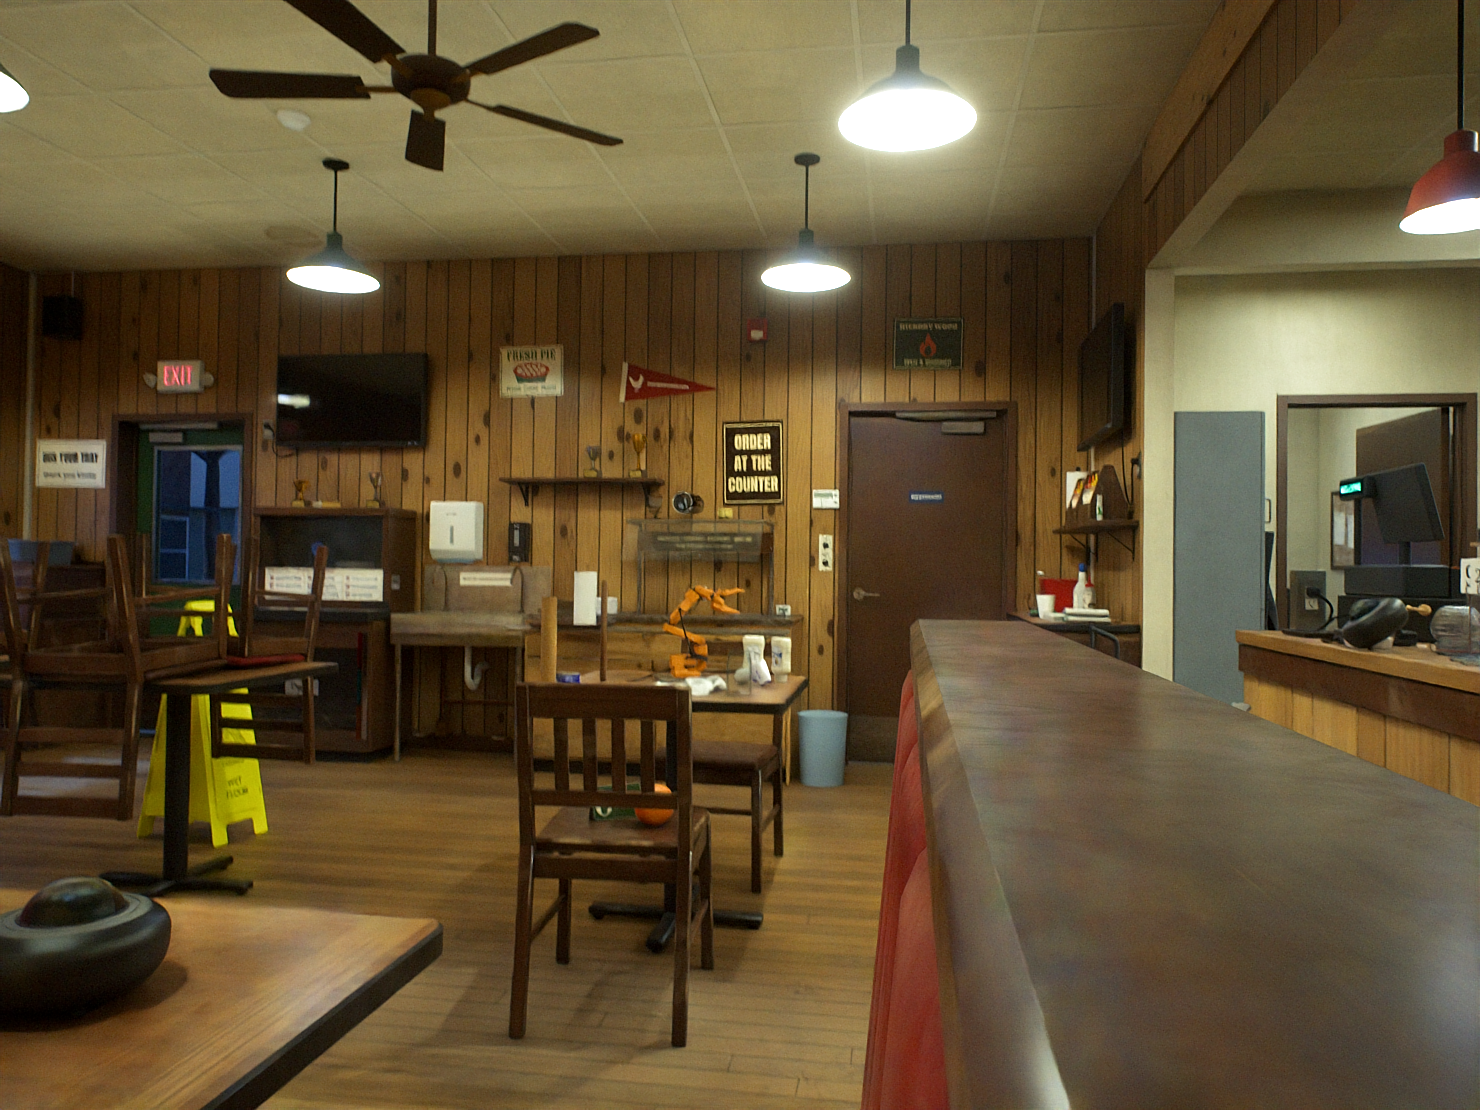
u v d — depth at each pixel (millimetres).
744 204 5329
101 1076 740
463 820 4541
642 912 3260
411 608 6236
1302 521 7648
